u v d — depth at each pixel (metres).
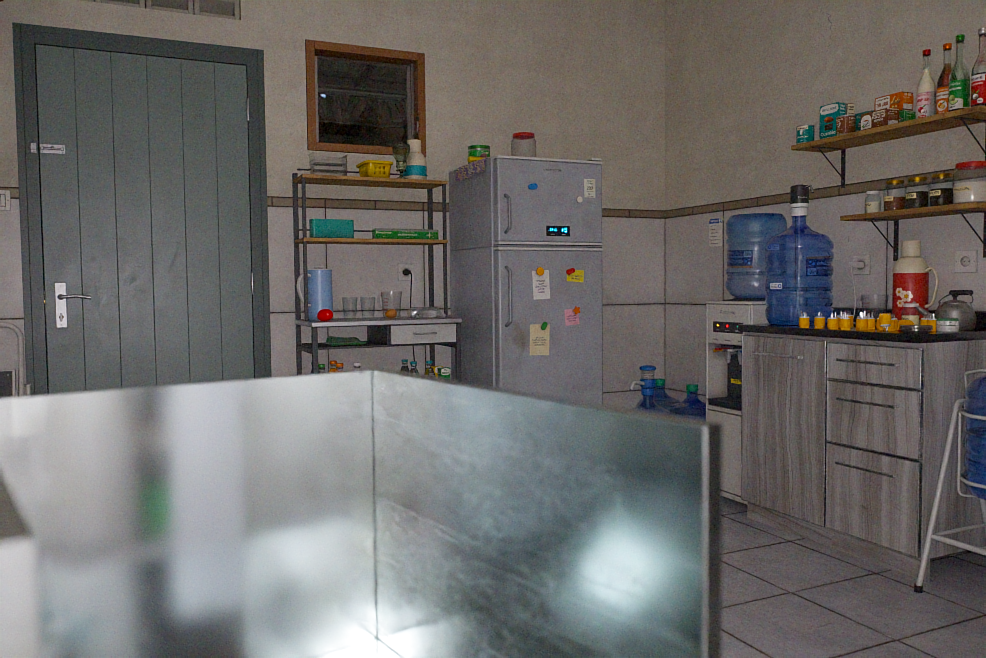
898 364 2.763
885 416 2.825
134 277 3.518
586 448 0.991
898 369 2.772
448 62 4.099
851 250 3.516
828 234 3.626
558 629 1.048
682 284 4.575
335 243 3.774
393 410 1.388
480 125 4.187
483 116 4.192
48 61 3.348
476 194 3.746
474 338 3.818
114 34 3.448
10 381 3.275
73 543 1.173
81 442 1.175
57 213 3.384
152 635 1.242
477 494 1.189
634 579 0.932
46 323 3.384
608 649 0.972
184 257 3.601
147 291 3.542
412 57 4.009
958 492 2.622
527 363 3.631
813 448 3.124
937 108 3.015
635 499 0.926
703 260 4.404
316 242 3.673
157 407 1.235
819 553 3.051
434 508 1.290
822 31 3.622
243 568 1.322
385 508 1.426
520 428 1.098
